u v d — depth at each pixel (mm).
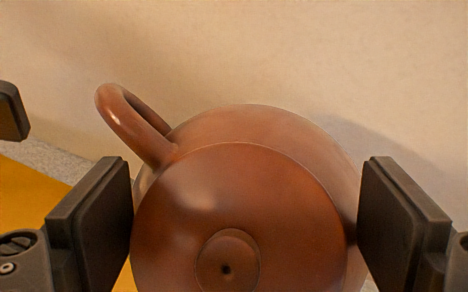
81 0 220
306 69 191
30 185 289
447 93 168
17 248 78
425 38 153
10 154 306
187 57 220
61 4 230
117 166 111
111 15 220
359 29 162
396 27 154
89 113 328
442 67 159
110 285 103
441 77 163
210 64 217
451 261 69
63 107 340
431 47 155
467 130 179
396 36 158
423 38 153
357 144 219
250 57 200
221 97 236
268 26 180
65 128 375
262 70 204
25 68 313
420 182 222
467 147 187
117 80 270
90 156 406
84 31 242
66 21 241
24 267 70
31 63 302
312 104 208
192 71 228
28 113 385
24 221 273
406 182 95
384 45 163
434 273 75
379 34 160
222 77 221
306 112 215
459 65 155
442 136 188
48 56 283
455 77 160
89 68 273
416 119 187
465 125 177
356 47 170
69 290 83
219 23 191
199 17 193
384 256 98
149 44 226
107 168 107
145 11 206
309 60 186
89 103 314
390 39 160
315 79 194
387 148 211
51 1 232
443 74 162
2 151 307
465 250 75
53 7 236
